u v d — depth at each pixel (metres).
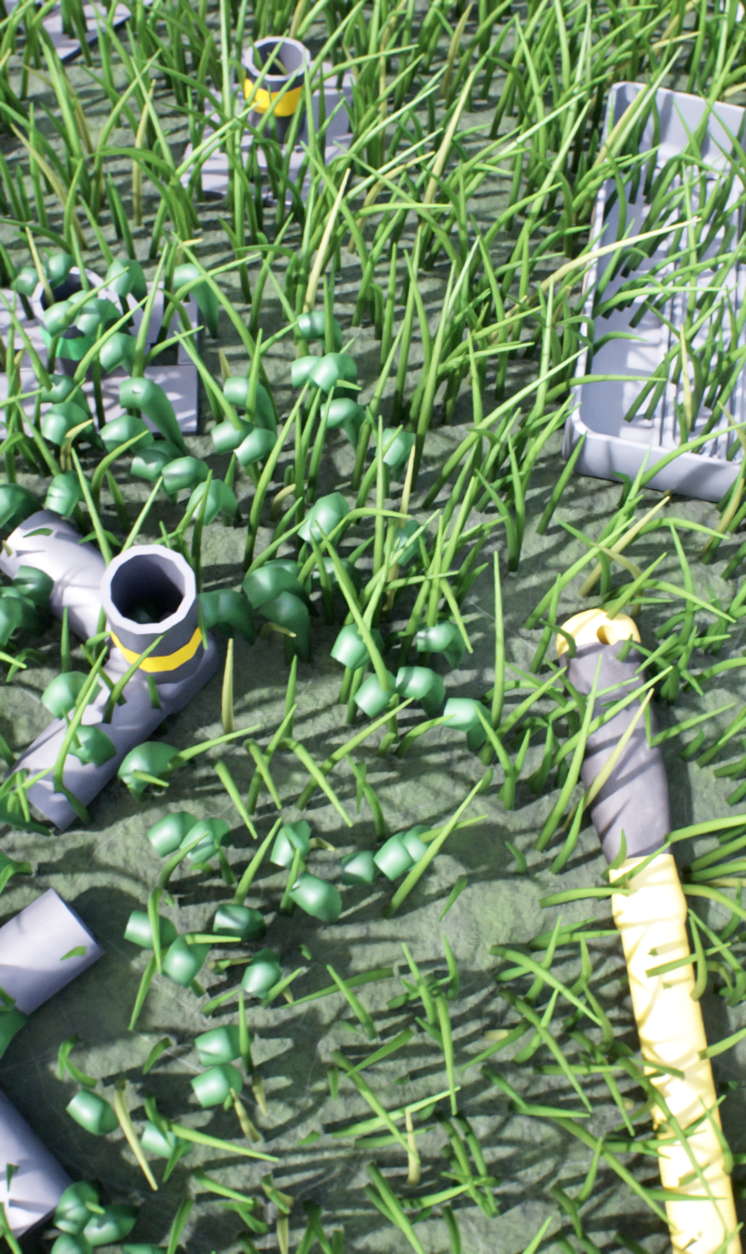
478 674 0.479
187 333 0.445
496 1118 0.416
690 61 0.605
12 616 0.424
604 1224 0.404
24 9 0.519
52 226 0.548
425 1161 0.409
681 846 0.458
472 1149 0.377
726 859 0.457
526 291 0.494
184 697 0.451
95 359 0.459
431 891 0.446
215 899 0.440
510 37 0.615
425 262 0.547
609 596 0.486
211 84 0.582
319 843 0.422
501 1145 0.413
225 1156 0.405
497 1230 0.401
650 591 0.498
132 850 0.444
